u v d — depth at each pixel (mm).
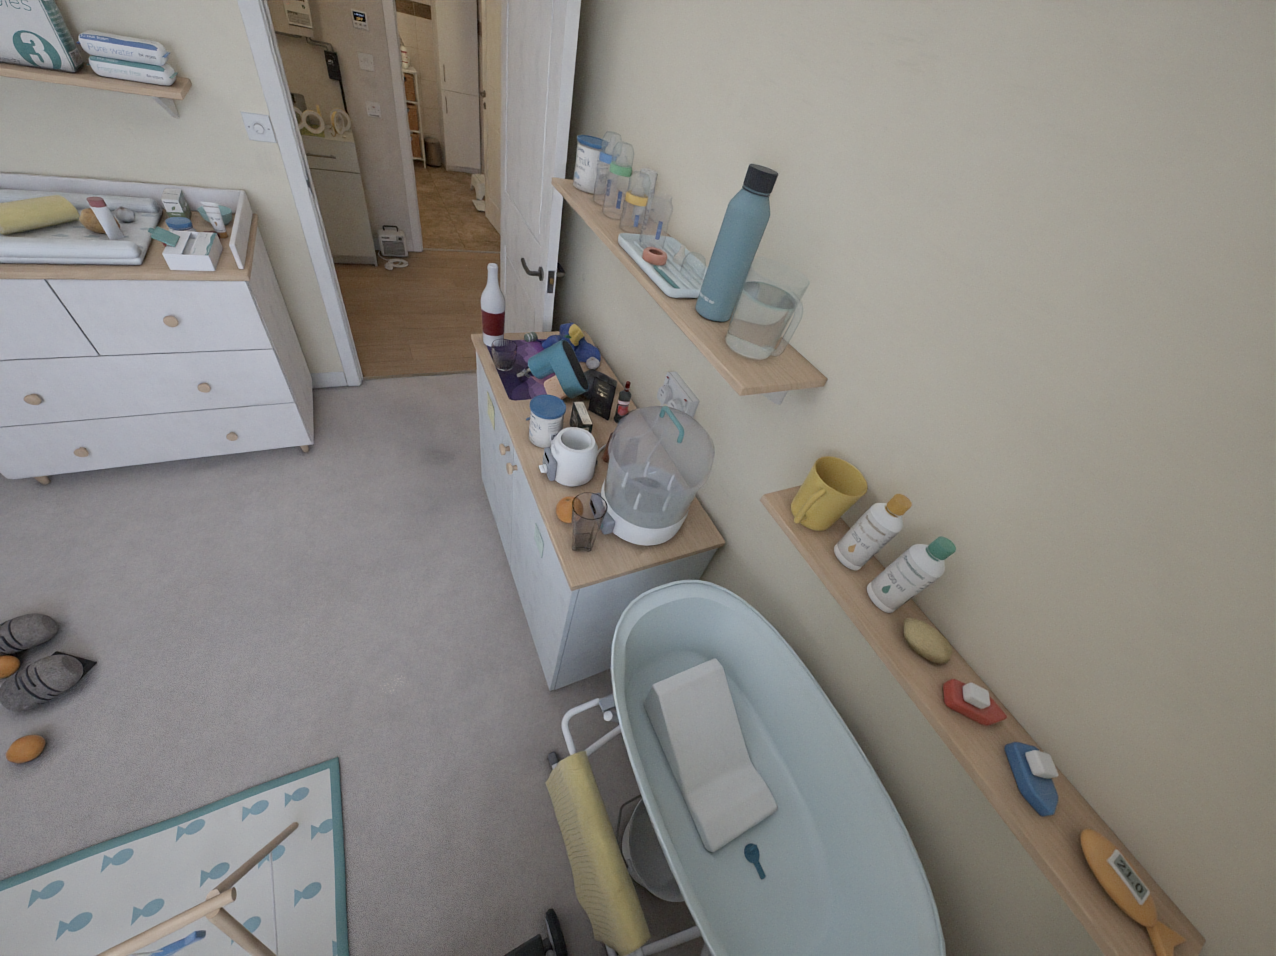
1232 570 480
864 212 768
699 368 1265
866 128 739
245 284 1571
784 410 1012
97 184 1594
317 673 1575
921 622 740
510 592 1941
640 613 1000
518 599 1928
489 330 1591
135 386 1651
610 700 1052
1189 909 556
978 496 691
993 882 777
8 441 1604
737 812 917
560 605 1245
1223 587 488
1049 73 535
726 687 1027
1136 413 524
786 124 872
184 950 1098
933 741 832
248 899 1180
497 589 1937
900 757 903
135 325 1522
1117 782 600
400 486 2183
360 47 2858
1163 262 484
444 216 4467
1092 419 559
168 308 1527
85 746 1311
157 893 1150
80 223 1491
